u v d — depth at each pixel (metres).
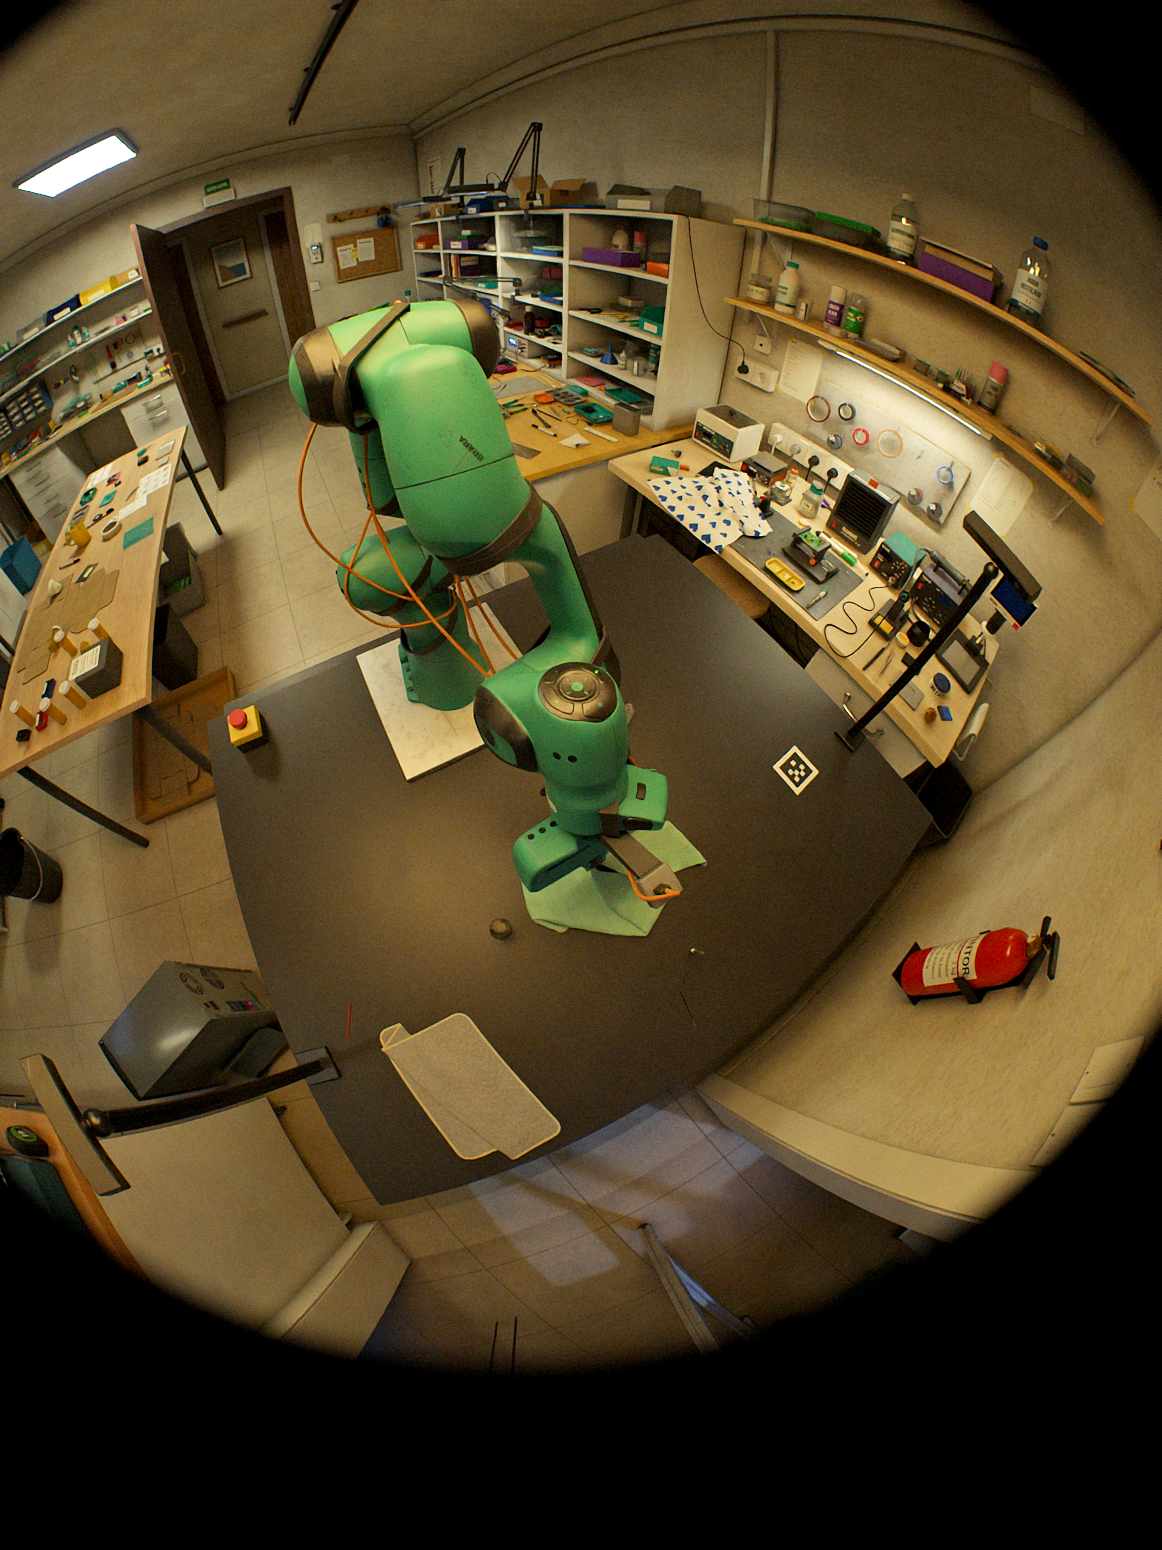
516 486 0.376
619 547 1.230
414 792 0.791
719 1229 0.370
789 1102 0.470
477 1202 0.538
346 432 3.353
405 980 0.564
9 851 0.931
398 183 2.737
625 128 1.191
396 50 0.951
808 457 1.365
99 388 2.529
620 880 0.626
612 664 0.501
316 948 0.588
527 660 0.489
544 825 0.496
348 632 1.965
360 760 0.832
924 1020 0.405
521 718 0.426
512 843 0.726
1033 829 0.564
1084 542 0.564
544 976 0.571
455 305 0.387
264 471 3.034
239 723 0.793
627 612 1.069
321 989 0.540
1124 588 0.458
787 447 1.429
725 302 1.316
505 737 0.431
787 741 0.822
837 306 0.946
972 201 0.429
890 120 0.446
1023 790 0.739
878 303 0.883
